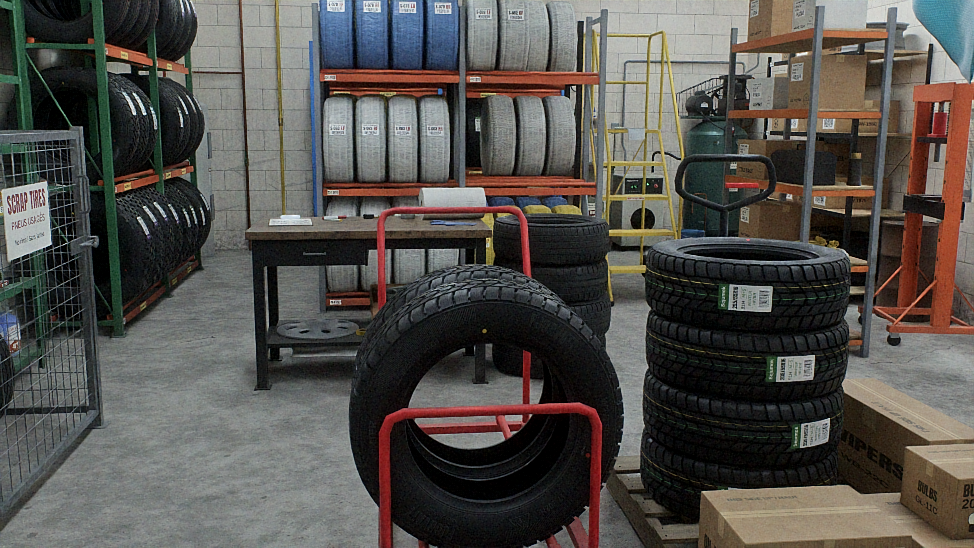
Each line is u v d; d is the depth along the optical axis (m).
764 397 2.580
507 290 2.221
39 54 5.975
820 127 6.797
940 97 5.231
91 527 2.917
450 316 2.186
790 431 2.587
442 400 4.258
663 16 9.208
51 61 6.193
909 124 6.556
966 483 2.158
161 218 5.996
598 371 2.258
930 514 2.263
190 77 7.570
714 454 2.633
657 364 2.788
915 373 4.768
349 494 3.186
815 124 4.806
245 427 3.869
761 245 3.012
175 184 7.135
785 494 2.345
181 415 4.019
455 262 6.138
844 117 4.834
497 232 4.627
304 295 6.760
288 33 8.784
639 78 9.290
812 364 2.569
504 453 2.739
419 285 2.464
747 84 9.421
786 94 5.473
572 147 6.822
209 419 3.968
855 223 7.321
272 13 8.734
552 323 2.221
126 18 5.429
